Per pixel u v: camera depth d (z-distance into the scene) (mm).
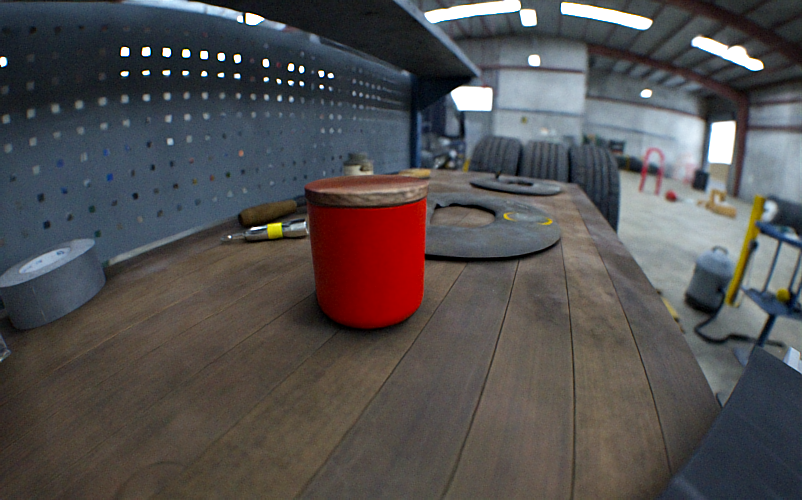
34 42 139
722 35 7107
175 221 435
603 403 148
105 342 172
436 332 221
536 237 391
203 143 455
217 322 218
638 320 225
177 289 264
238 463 113
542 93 17041
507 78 17580
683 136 17917
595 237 447
